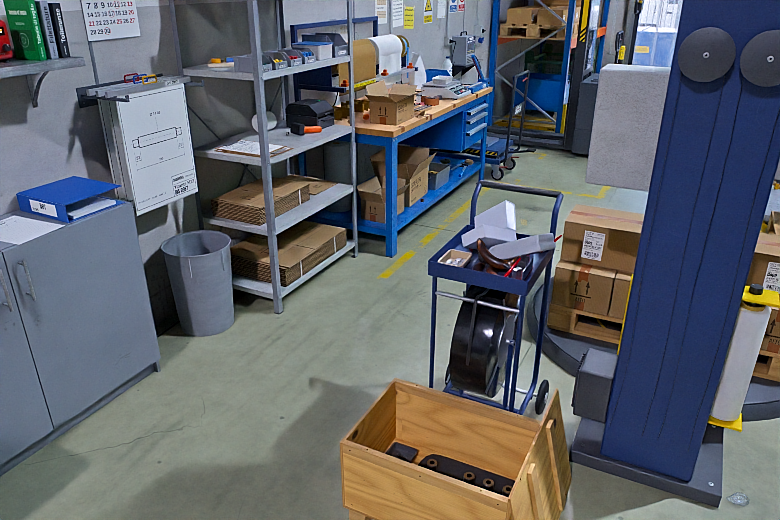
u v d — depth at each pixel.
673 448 2.274
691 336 2.084
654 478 2.336
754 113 1.754
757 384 2.836
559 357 3.102
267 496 2.322
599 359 2.417
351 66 3.775
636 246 3.030
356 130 4.027
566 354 3.079
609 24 9.274
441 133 5.246
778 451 2.532
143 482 2.384
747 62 1.660
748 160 1.806
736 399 2.420
